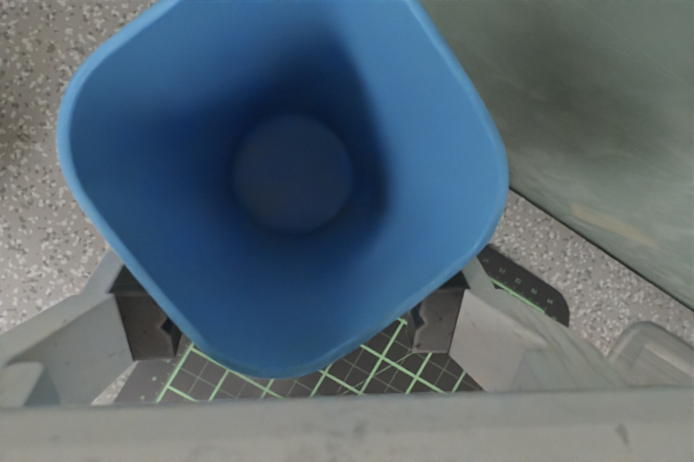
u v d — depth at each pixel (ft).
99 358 0.274
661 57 0.410
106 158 0.267
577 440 0.170
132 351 0.299
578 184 0.750
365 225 0.446
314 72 0.416
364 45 0.320
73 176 0.233
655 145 0.536
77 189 0.234
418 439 0.167
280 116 0.547
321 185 0.564
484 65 0.583
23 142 0.822
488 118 0.253
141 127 0.306
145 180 0.314
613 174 0.655
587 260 0.966
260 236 0.520
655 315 0.990
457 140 0.291
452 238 0.286
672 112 0.468
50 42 0.822
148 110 0.305
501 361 0.282
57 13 0.821
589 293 0.969
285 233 0.562
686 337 1.001
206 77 0.333
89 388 0.273
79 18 0.826
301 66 0.406
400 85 0.316
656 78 0.437
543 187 0.847
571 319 0.966
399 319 0.912
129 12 0.836
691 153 0.512
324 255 0.447
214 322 0.274
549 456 0.165
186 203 0.374
